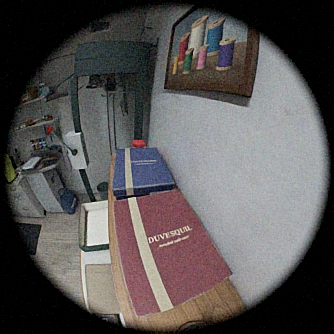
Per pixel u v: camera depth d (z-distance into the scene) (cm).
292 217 8.6
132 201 25.4
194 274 14.2
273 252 10.1
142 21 76.9
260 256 12.0
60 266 79.6
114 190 27.9
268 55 7.7
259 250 12.4
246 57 9.9
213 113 21.0
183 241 19.2
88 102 118.8
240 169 16.8
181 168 36.7
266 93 10.4
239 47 10.6
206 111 22.8
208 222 25.4
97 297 29.5
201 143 25.9
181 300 10.5
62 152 130.2
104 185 185.7
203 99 22.9
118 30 77.0
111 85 86.6
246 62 10.3
